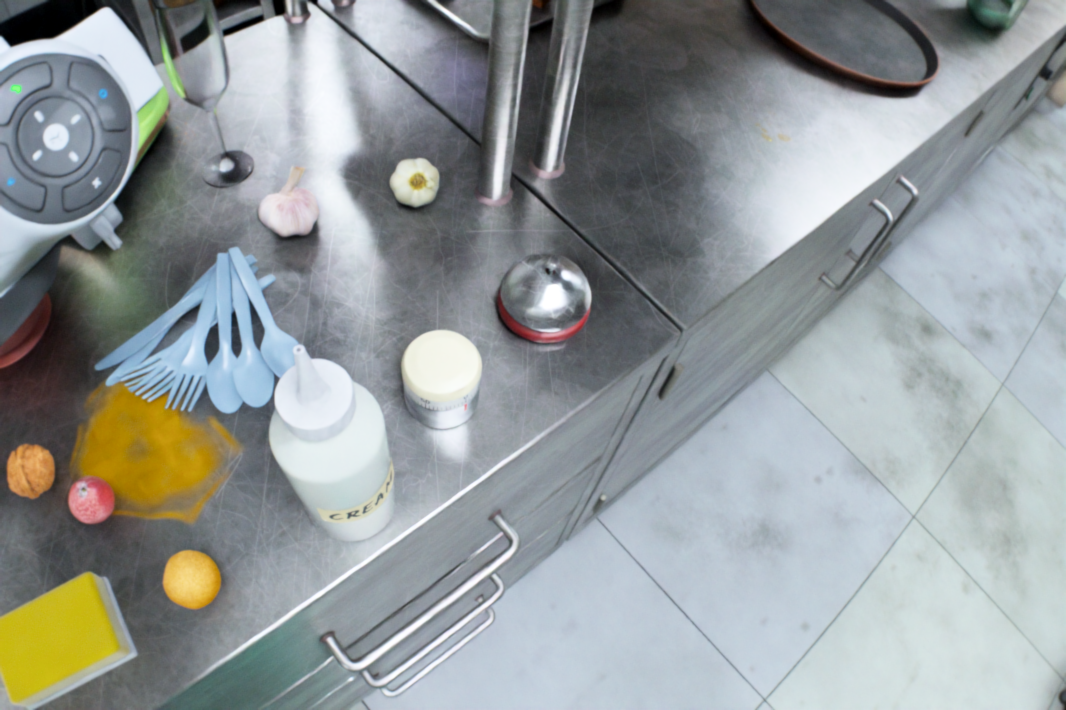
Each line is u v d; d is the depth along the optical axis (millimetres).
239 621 450
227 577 466
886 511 1474
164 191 658
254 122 724
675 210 713
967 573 1405
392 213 669
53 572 445
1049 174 2345
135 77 354
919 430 1604
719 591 1343
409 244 650
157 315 578
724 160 769
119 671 416
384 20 856
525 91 796
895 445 1573
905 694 1244
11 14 1784
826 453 1542
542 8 905
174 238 626
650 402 789
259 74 772
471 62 818
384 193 682
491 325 610
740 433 1548
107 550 462
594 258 664
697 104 822
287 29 829
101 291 585
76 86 223
